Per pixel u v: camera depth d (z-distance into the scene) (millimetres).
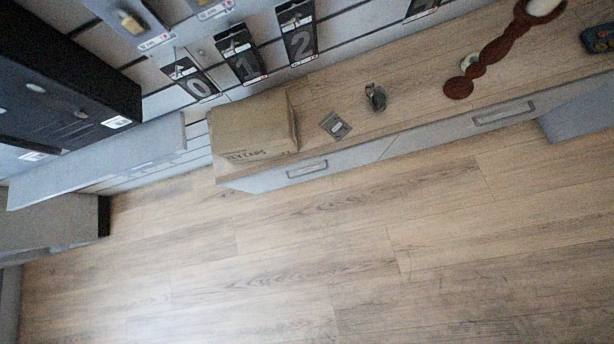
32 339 1352
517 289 789
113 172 731
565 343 730
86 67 434
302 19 430
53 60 377
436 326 831
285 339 964
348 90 626
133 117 520
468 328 804
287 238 1048
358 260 947
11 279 1430
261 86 684
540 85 503
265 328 995
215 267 1119
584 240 766
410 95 577
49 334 1324
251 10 441
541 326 753
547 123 837
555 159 832
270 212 1097
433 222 899
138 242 1279
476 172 893
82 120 479
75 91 401
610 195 771
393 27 572
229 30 439
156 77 556
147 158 703
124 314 1210
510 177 859
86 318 1273
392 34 595
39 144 563
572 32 506
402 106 577
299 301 979
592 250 756
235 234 1125
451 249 865
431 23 588
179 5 405
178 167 1194
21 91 374
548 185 822
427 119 554
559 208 801
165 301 1158
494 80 530
